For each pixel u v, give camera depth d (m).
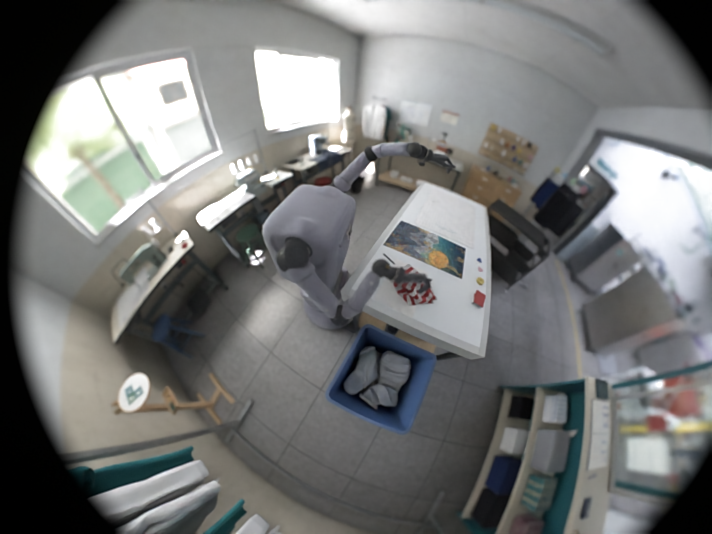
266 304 1.453
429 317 0.733
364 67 1.782
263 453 0.641
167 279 0.942
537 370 1.273
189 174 0.855
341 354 1.303
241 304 1.392
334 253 0.624
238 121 1.026
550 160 1.683
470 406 1.090
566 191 1.236
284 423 0.857
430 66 1.489
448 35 0.916
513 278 1.902
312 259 0.641
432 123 2.294
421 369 0.905
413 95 2.005
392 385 0.993
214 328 1.165
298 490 0.505
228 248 1.579
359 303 0.600
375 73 1.843
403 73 1.725
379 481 0.662
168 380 0.598
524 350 1.432
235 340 1.166
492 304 1.784
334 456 0.766
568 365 1.268
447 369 1.305
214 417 0.664
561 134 1.277
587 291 2.182
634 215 0.987
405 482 0.662
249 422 0.773
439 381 1.235
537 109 1.250
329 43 1.087
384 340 0.988
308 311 1.324
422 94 1.938
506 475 0.483
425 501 0.533
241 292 1.469
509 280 1.810
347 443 0.853
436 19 0.639
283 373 1.111
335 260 0.673
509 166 2.190
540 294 1.981
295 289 1.608
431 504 0.509
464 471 0.698
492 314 1.699
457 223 1.225
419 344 1.269
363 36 1.255
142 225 0.559
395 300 0.767
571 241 2.312
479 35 0.704
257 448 0.652
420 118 2.290
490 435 0.896
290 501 0.406
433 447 0.867
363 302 0.600
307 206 0.633
